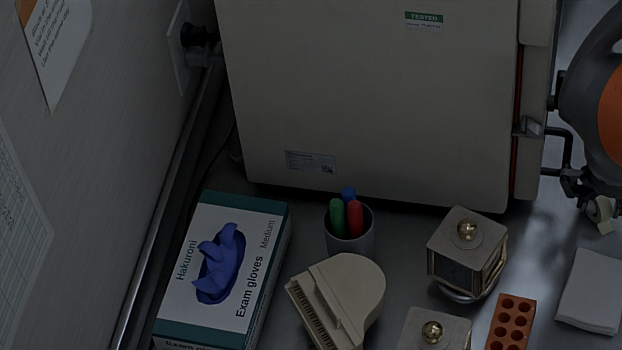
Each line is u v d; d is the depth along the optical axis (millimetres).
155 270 1844
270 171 1902
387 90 1706
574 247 1849
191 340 1806
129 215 1754
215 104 2043
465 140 1754
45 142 1440
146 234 1837
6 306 1378
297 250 1880
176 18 1830
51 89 1433
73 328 1596
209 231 1827
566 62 2050
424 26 1597
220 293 1774
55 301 1527
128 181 1733
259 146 1859
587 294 1778
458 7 1559
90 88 1554
